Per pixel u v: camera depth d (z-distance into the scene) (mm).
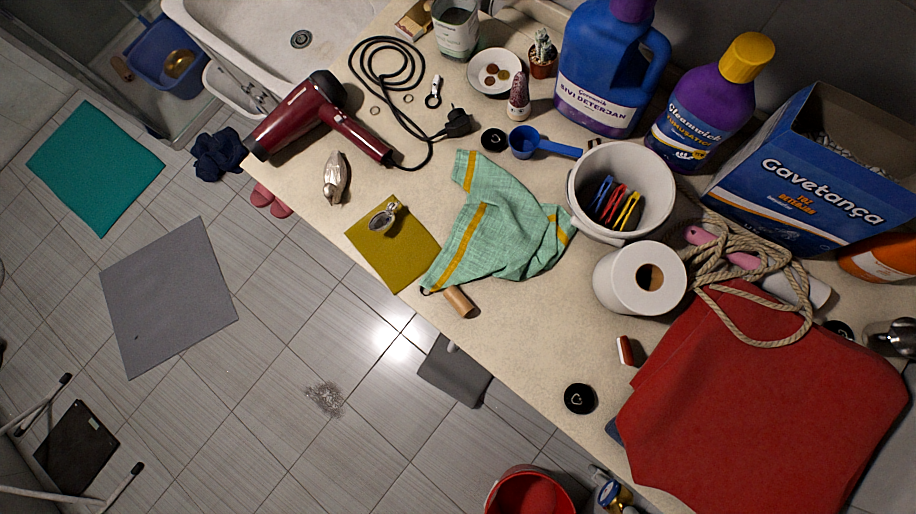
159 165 1982
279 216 1808
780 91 650
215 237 1856
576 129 787
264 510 1543
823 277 667
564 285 719
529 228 738
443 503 1472
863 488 562
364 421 1577
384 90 849
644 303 598
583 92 695
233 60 1015
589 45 603
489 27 869
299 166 845
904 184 541
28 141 2147
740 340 580
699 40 672
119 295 1834
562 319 705
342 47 1151
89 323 1833
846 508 565
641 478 584
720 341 579
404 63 867
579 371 681
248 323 1735
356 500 1511
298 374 1654
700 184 731
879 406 532
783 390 572
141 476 1634
